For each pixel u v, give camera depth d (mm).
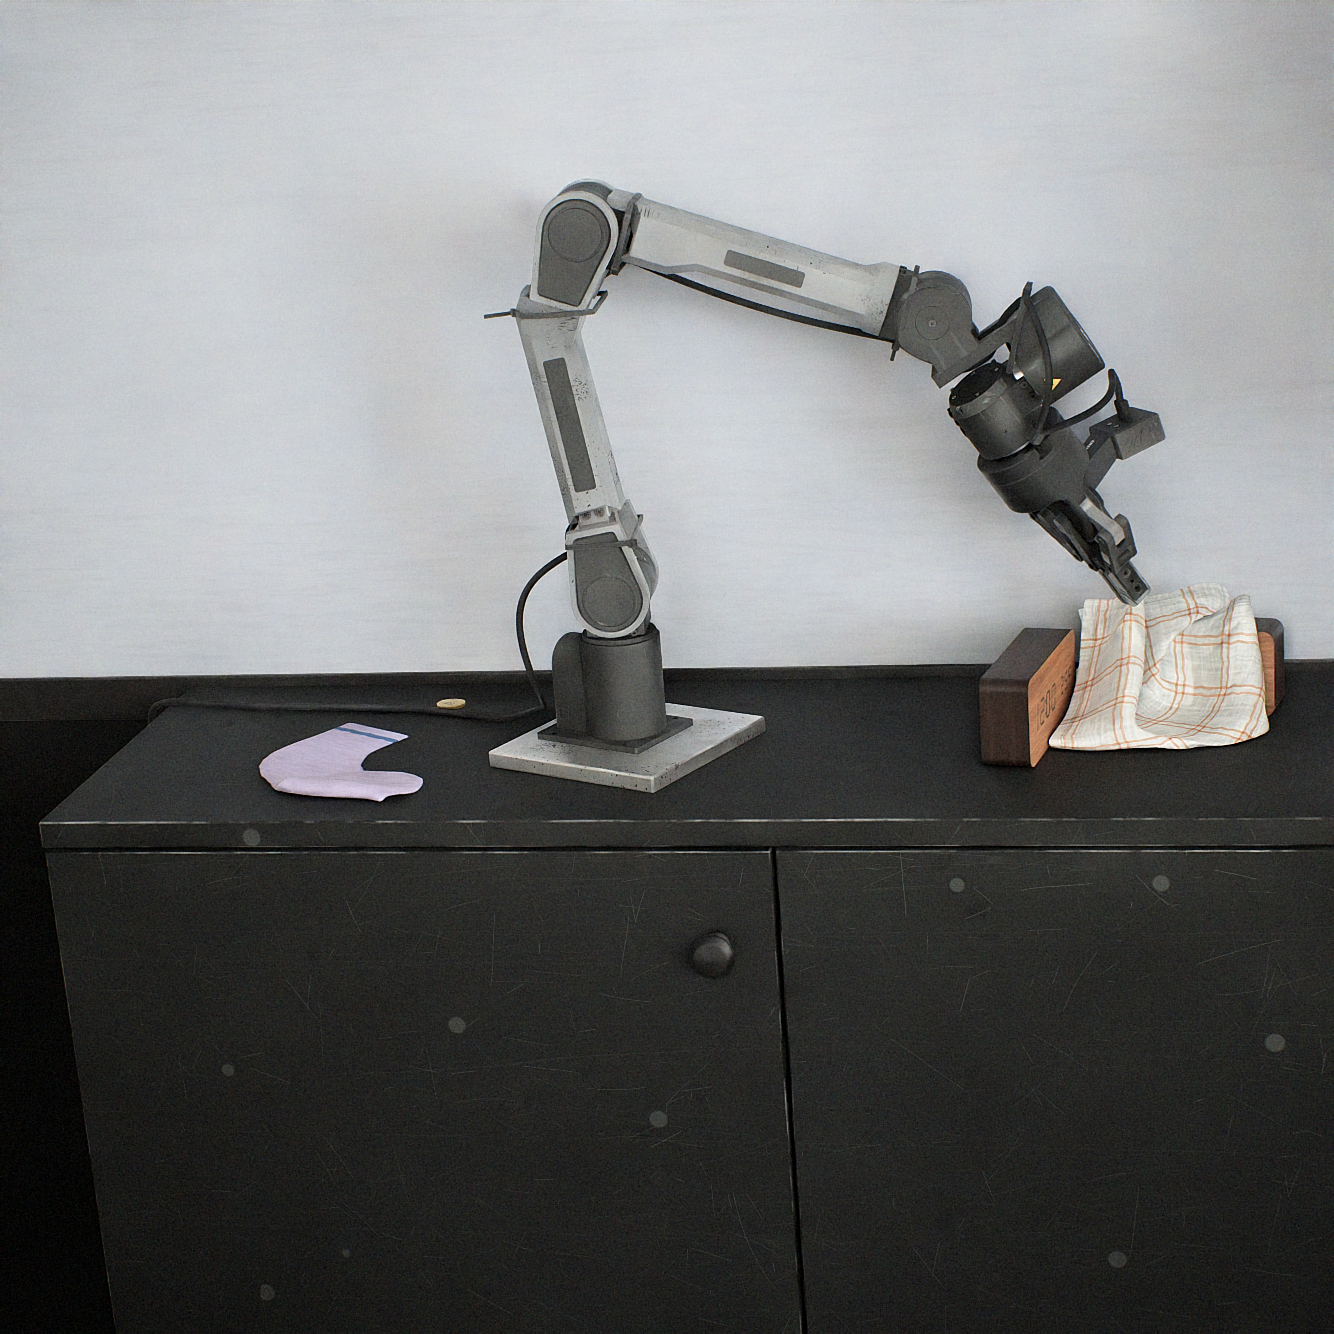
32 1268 2743
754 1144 2163
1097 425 2200
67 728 2559
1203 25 2190
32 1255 2739
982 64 2230
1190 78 2203
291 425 2430
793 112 2269
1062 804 2065
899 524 2356
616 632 2188
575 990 2152
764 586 2394
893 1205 2156
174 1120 2253
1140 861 2036
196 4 2334
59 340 2447
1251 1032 2059
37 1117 2690
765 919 2104
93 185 2399
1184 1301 2135
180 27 2343
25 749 2573
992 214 2264
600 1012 2153
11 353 2459
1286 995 2045
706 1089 2156
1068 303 2274
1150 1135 2099
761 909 2103
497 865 2132
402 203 2353
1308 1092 2065
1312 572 2303
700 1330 2221
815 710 2321
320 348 2404
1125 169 2234
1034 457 2129
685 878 2107
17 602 2530
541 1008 2162
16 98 2388
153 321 2425
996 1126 2120
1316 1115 2069
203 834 2171
